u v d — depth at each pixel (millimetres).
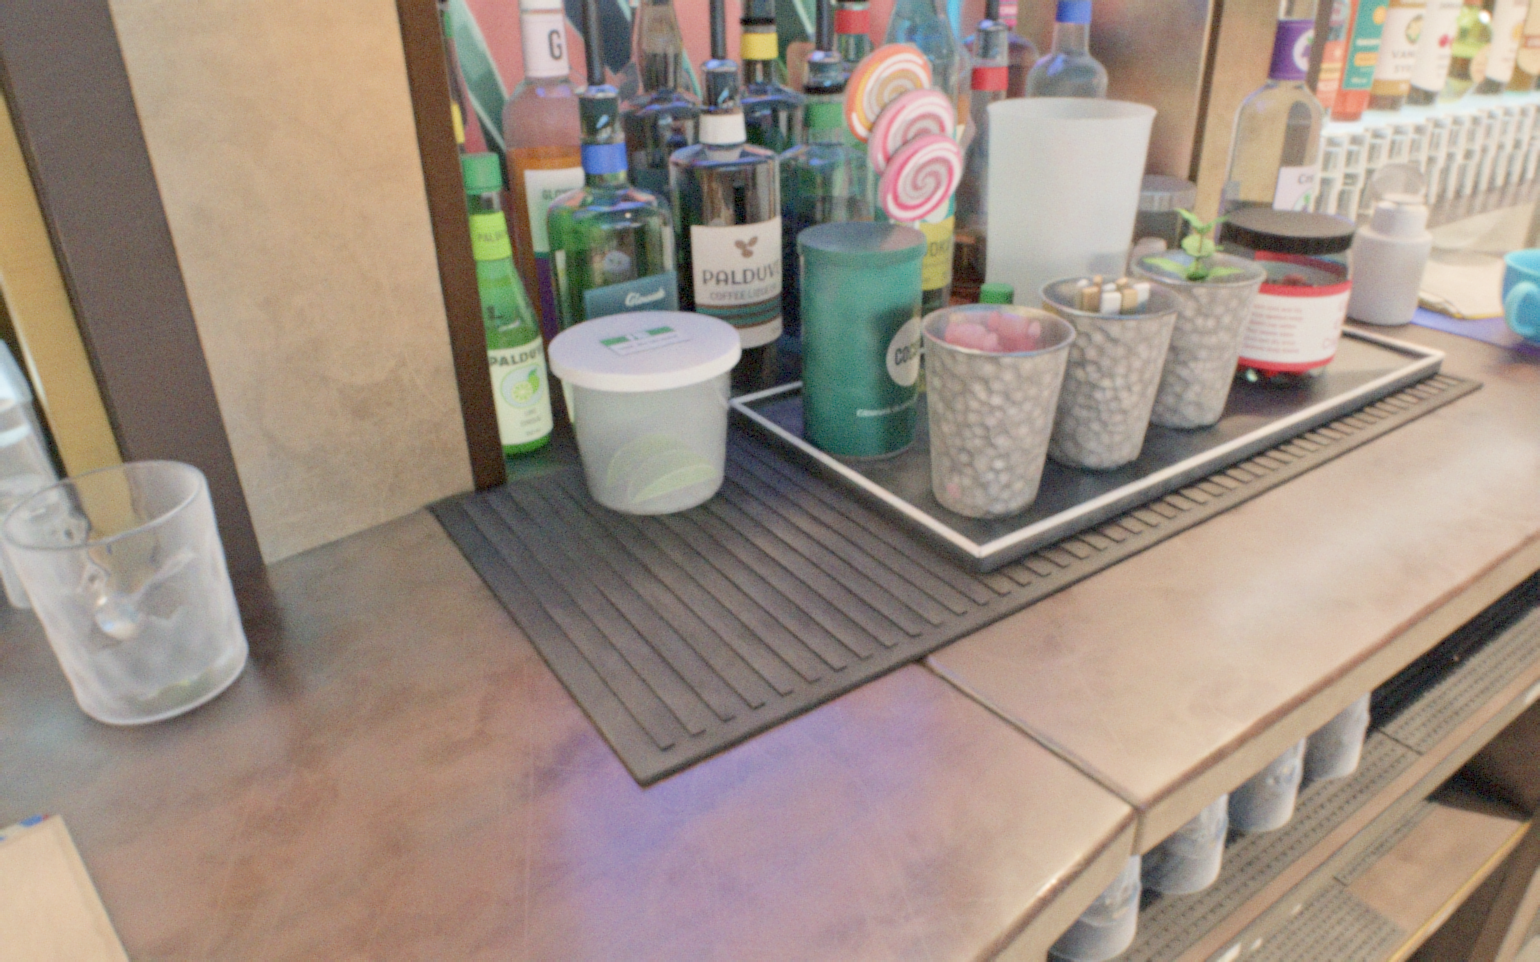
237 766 416
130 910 351
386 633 500
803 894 355
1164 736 423
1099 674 461
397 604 522
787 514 589
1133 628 492
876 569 538
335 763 417
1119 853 385
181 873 366
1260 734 429
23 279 470
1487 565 537
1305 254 685
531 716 443
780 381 790
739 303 747
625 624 497
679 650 477
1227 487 610
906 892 355
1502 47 1432
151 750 425
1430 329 877
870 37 1121
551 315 789
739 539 568
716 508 597
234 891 358
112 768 415
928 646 477
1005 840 375
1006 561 534
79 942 335
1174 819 408
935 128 616
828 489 620
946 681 465
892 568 535
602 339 592
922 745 422
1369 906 1068
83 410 505
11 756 422
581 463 603
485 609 517
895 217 638
